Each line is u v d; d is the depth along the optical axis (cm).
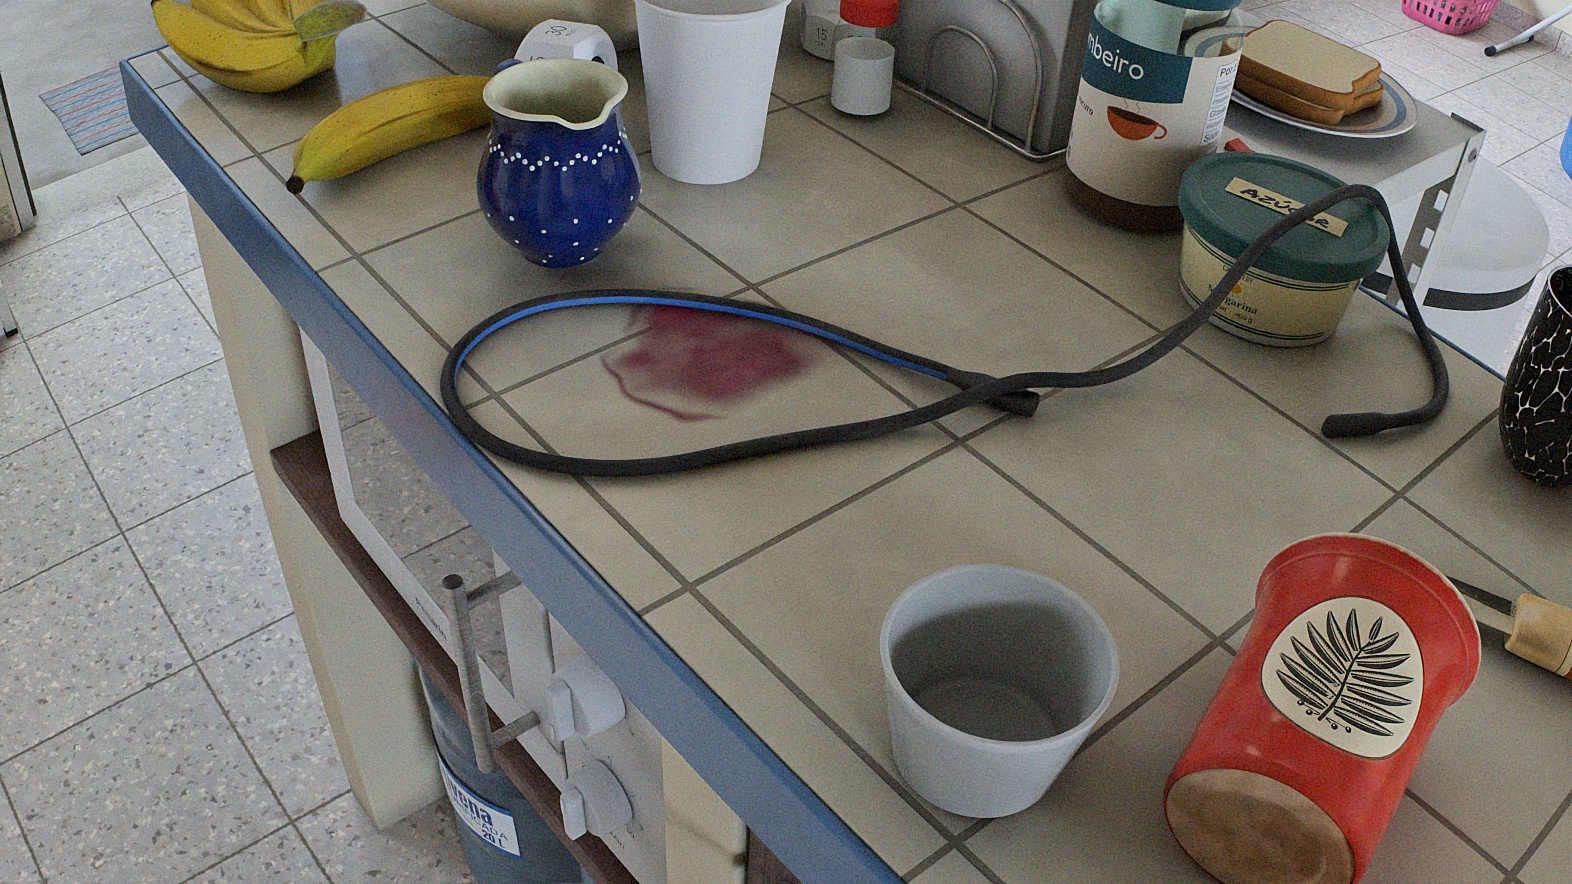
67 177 246.0
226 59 78.9
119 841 142.4
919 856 45.1
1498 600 54.2
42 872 137.9
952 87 83.8
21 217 229.4
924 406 60.6
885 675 43.7
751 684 49.8
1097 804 47.2
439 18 90.6
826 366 63.8
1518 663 53.6
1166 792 43.4
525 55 71.0
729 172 74.9
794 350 64.4
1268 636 44.7
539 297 64.9
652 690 52.6
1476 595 54.3
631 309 66.0
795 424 60.6
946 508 57.5
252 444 110.9
